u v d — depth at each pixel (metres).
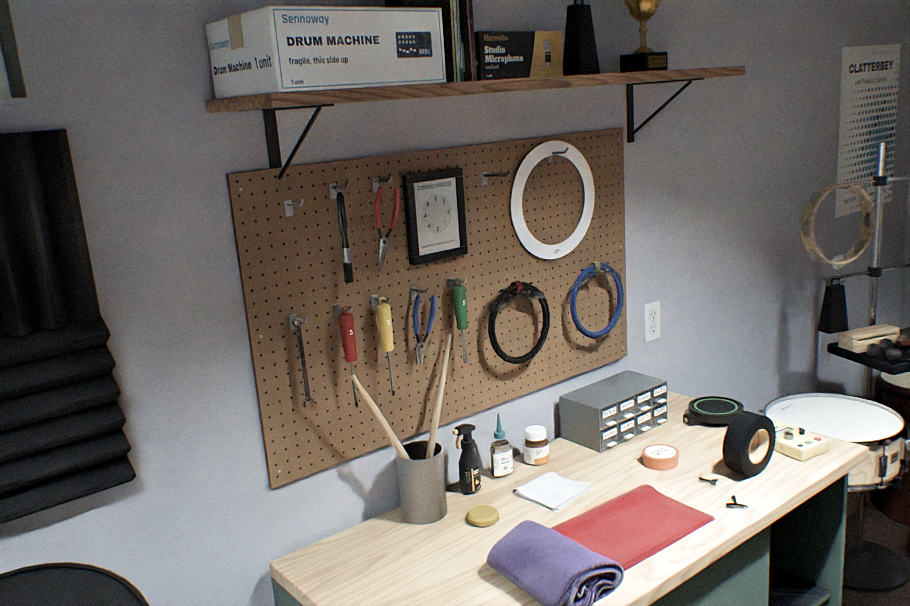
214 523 1.557
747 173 2.498
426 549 1.631
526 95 1.886
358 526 1.739
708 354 2.516
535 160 1.905
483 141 1.827
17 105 1.244
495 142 1.835
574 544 1.473
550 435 2.118
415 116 1.703
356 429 1.716
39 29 1.247
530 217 1.937
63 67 1.275
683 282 2.378
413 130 1.705
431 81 1.407
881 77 2.933
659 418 2.177
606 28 2.017
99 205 1.340
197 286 1.465
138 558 1.473
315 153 1.571
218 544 1.569
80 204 1.321
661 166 2.233
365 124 1.630
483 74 1.553
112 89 1.325
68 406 1.309
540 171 1.935
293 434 1.622
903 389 3.059
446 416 1.867
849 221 2.951
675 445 2.017
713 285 2.476
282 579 1.585
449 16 1.442
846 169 2.876
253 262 1.512
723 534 1.607
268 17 1.211
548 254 1.979
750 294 2.613
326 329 1.633
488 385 1.935
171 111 1.389
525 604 1.432
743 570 1.699
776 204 2.628
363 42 1.310
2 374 1.264
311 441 1.651
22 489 1.316
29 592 1.171
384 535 1.695
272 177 1.510
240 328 1.529
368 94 1.327
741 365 2.644
